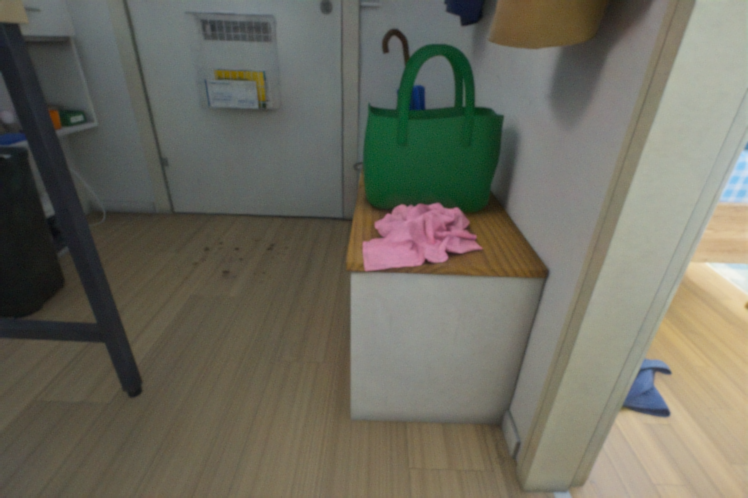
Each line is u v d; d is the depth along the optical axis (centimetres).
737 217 127.2
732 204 125.3
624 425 99.3
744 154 123.3
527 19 56.0
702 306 147.4
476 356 87.5
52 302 135.9
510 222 95.7
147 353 115.8
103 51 171.1
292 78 175.4
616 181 54.3
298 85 176.7
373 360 88.4
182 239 181.0
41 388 103.2
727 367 119.0
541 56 84.0
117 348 93.6
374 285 78.8
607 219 56.1
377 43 168.4
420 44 168.4
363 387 92.5
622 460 90.8
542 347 78.3
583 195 64.8
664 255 56.2
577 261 66.0
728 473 88.8
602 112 60.1
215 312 134.1
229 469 85.7
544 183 80.2
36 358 112.5
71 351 115.5
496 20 60.0
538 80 85.1
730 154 50.7
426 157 92.4
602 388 68.8
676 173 50.5
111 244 174.3
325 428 95.5
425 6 161.8
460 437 94.6
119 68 174.3
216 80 167.8
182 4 162.5
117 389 103.8
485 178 95.3
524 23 56.5
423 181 94.7
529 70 90.5
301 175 196.5
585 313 61.2
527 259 79.3
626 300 59.9
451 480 85.2
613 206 54.8
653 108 47.5
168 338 121.8
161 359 113.9
